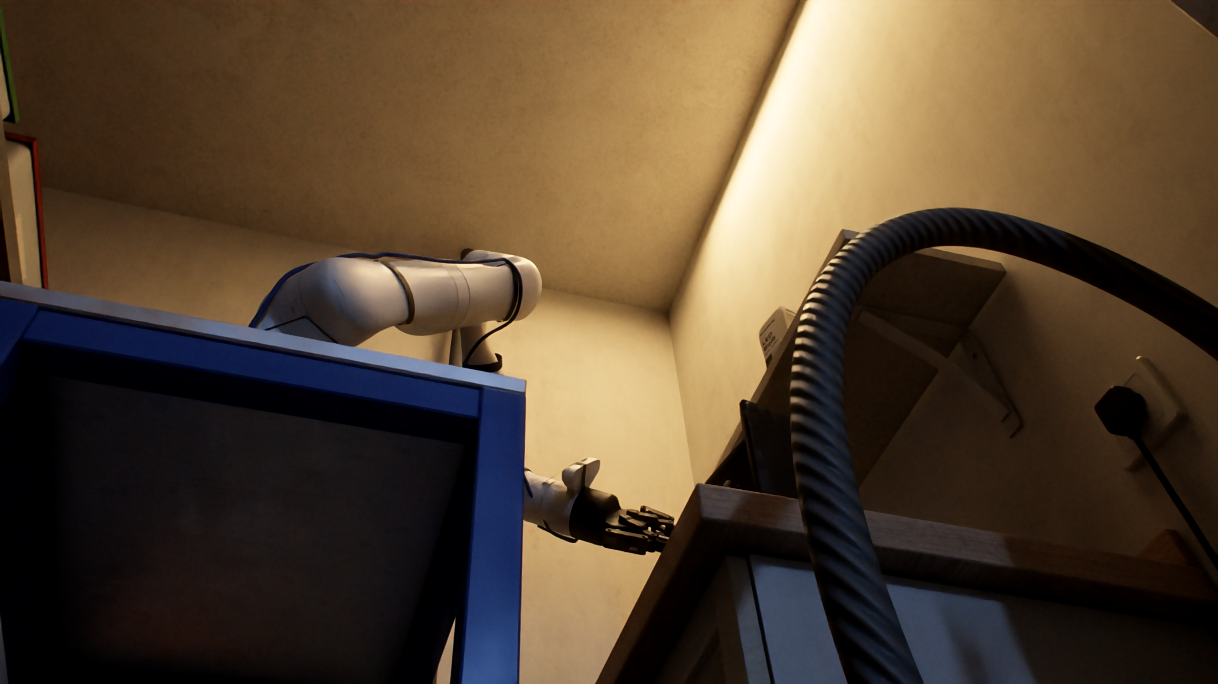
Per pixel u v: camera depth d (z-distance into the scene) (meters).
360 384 0.630
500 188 2.427
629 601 1.938
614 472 2.190
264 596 0.800
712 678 0.766
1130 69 1.097
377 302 0.989
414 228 2.493
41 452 0.669
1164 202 1.010
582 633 1.853
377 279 1.010
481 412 0.641
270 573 0.781
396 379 0.643
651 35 2.190
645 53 2.216
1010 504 1.150
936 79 1.503
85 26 2.134
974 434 1.240
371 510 0.738
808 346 0.614
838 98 1.845
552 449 2.190
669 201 2.472
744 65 2.245
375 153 2.351
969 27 1.440
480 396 0.655
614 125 2.328
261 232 2.478
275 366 0.621
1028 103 1.264
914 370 1.333
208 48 2.172
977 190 1.336
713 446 2.151
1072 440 1.071
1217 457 0.893
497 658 0.511
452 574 0.745
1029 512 1.116
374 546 0.766
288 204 2.434
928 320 1.273
